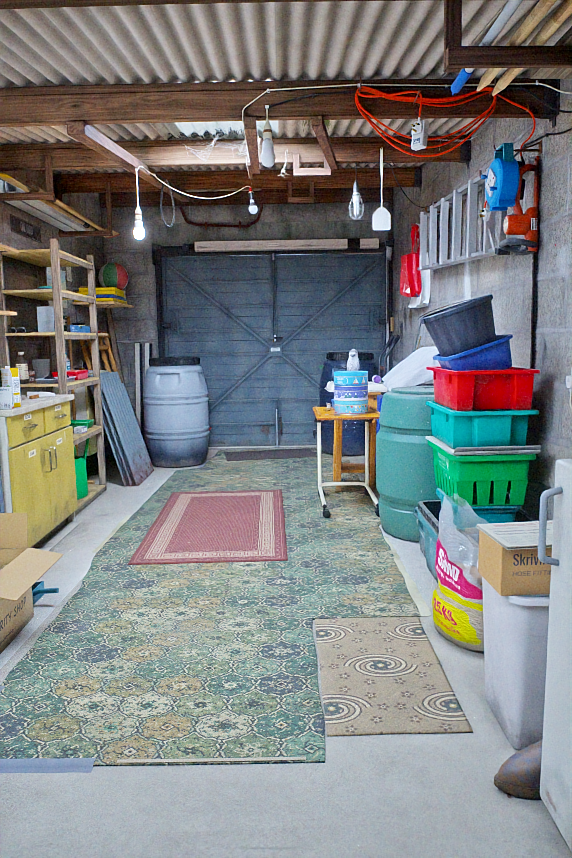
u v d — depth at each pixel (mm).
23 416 3117
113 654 2215
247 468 5437
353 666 2107
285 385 6491
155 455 5550
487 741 1705
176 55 2175
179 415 5442
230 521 3825
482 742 1702
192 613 2545
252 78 2515
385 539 3455
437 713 1830
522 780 1479
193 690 1977
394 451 3367
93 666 2134
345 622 2439
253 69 2369
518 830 1388
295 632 2363
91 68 2343
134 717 1836
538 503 2769
